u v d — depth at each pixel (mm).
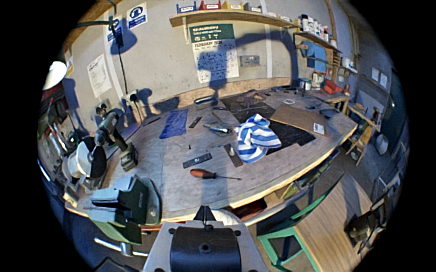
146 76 582
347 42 552
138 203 197
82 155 183
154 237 729
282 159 316
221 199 251
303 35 566
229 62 695
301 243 163
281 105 596
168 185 294
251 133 385
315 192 899
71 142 391
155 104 702
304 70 869
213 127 466
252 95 753
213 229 56
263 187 259
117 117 336
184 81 695
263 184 266
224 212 192
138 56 478
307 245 138
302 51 684
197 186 286
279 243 488
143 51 472
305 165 281
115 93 545
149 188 270
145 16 308
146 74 574
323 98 676
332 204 193
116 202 122
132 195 189
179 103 759
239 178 277
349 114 1828
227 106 662
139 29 359
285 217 804
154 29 405
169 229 62
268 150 352
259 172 296
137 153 415
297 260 420
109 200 120
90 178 192
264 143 374
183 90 731
